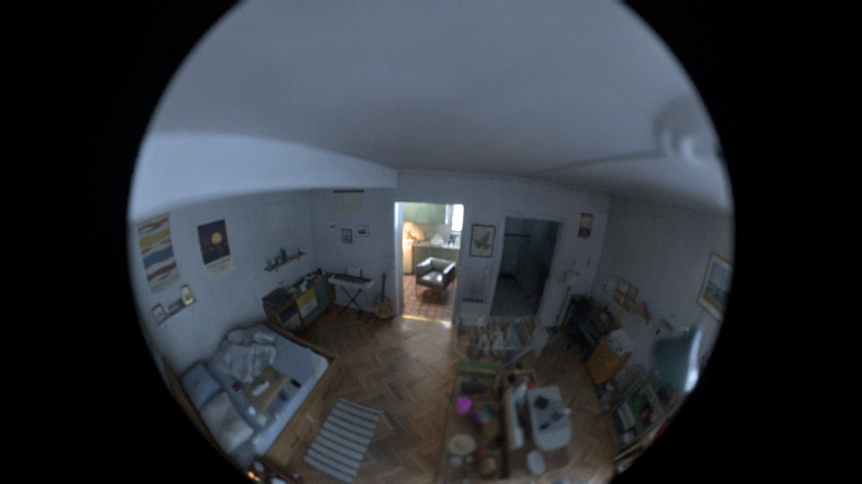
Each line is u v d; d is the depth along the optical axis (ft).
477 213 8.964
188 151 0.661
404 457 2.975
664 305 2.838
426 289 14.748
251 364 3.304
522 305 12.342
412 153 4.667
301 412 3.139
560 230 8.565
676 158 0.678
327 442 2.869
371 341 8.739
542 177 6.922
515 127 2.133
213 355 2.740
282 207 7.973
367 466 2.351
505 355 5.947
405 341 9.024
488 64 0.915
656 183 2.059
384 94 1.470
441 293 14.223
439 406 5.290
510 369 6.957
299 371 4.346
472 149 3.832
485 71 1.014
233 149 1.458
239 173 1.691
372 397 5.434
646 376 1.894
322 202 10.120
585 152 2.344
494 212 8.822
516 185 8.347
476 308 9.780
